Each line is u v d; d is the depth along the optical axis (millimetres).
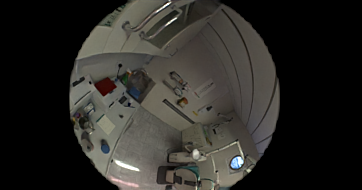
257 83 293
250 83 416
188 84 1199
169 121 1988
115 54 302
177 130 2215
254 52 157
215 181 381
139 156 817
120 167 398
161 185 498
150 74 1210
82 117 102
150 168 749
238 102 1023
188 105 1597
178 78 1112
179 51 961
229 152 925
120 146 690
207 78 1198
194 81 1256
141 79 1093
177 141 1845
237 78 670
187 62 1063
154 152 1104
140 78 1076
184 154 1038
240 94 810
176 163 1205
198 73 1160
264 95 224
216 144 1402
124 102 544
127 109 533
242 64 399
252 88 419
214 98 1451
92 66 155
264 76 163
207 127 1901
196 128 1879
